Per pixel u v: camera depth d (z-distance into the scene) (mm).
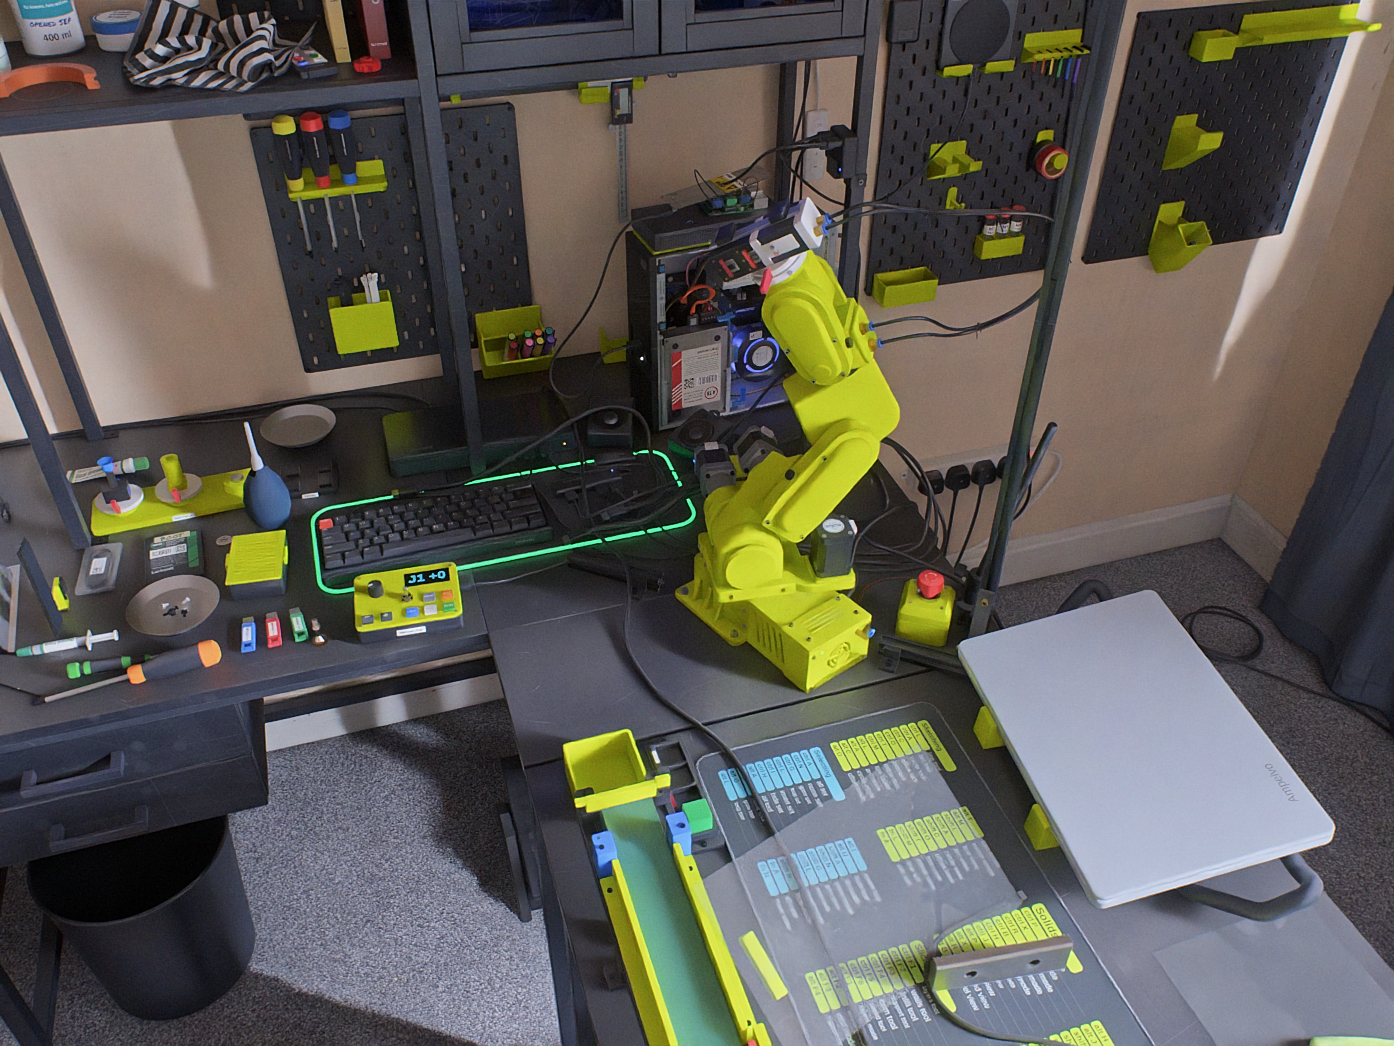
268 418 1767
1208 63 2000
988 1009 1065
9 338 1384
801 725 1332
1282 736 2315
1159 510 2685
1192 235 2155
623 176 1784
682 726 1330
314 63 1355
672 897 1074
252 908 1997
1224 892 1137
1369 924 1991
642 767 1232
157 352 1746
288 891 2024
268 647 1422
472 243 1783
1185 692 1267
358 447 1750
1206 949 1118
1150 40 1938
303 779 2212
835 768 1279
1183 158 2046
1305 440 2503
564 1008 1608
